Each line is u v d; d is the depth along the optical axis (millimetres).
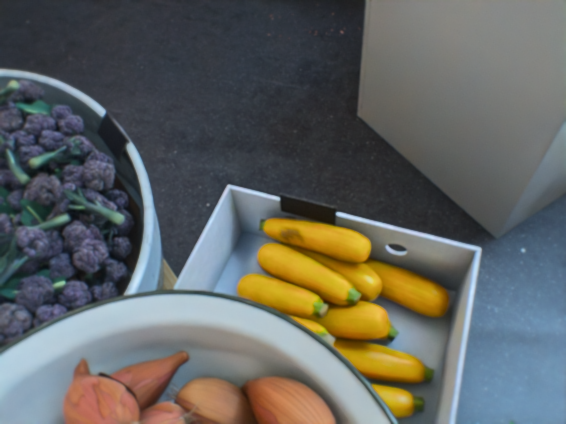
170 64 1961
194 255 743
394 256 806
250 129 1729
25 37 2120
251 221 881
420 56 1286
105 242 830
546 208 1455
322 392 348
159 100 1847
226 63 1941
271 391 335
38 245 690
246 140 1701
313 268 740
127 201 911
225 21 2094
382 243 786
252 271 878
